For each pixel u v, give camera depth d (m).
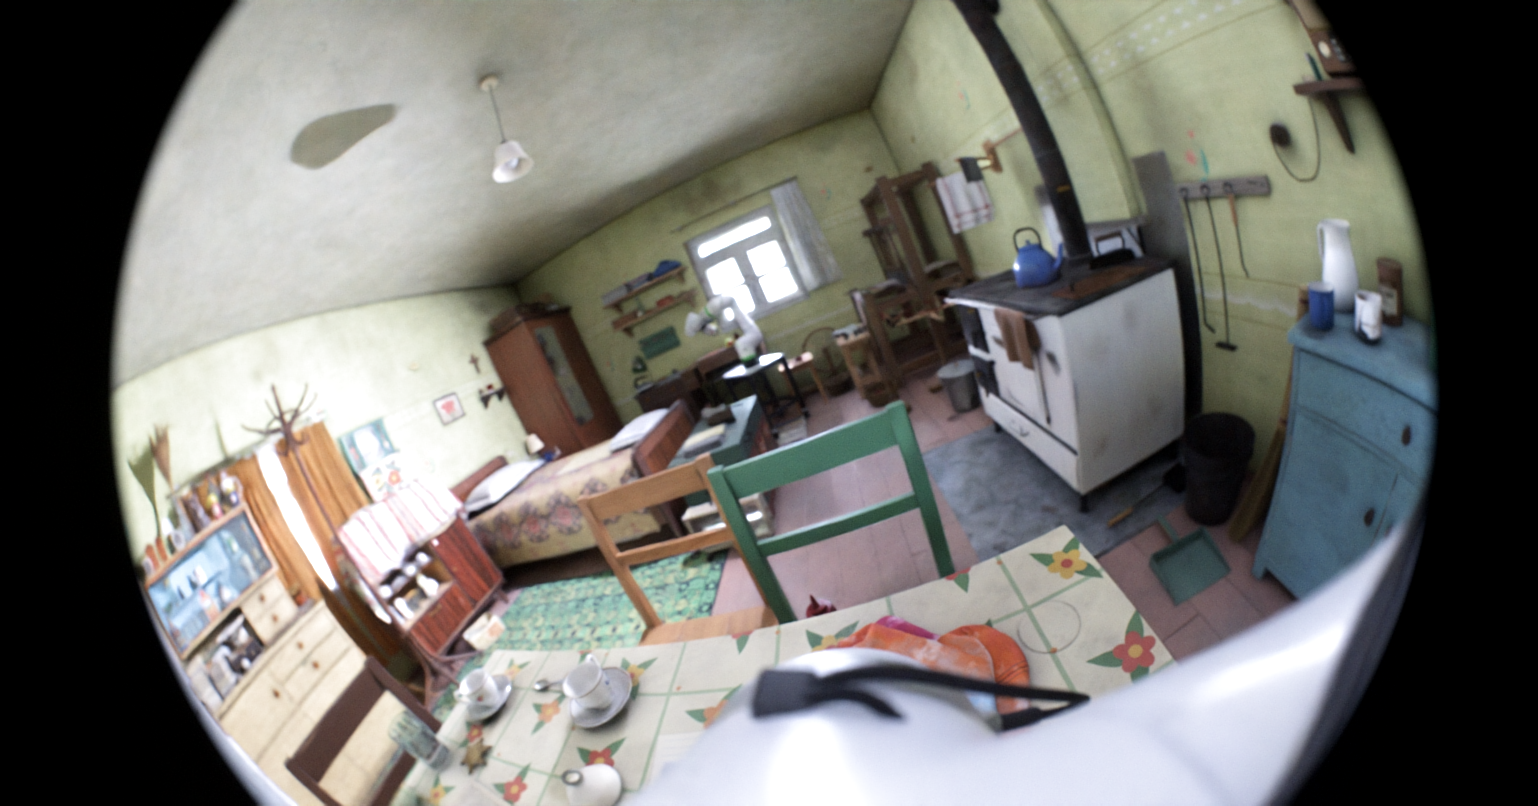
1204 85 0.435
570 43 1.168
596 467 2.347
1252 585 0.461
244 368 0.923
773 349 4.148
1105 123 0.925
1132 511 1.019
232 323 0.771
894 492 1.895
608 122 2.005
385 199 1.315
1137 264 0.982
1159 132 0.724
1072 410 1.053
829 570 1.560
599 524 0.934
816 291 3.953
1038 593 0.333
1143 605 0.709
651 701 0.389
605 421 4.125
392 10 0.437
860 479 2.151
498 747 0.324
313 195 0.836
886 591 1.318
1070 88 0.957
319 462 1.409
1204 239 0.742
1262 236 0.485
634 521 2.094
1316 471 0.279
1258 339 0.616
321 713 0.538
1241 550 0.573
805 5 1.493
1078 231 1.226
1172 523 0.860
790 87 2.487
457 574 1.860
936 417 2.437
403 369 2.372
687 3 1.227
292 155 0.558
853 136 3.481
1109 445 1.057
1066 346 0.985
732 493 0.763
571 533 2.175
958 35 1.465
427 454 2.400
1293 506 0.352
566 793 0.256
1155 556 0.789
